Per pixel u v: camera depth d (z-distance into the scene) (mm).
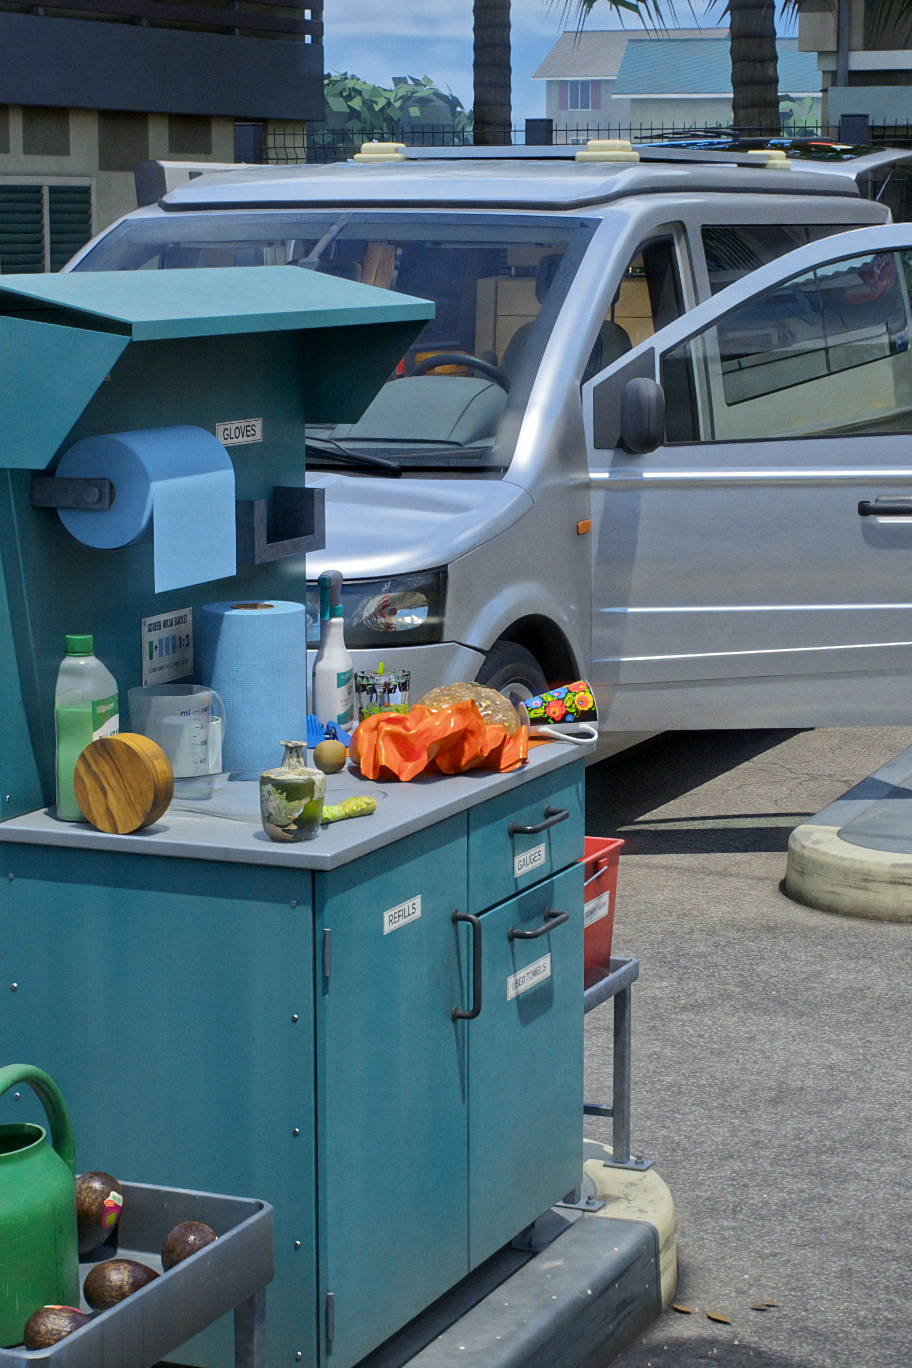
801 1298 4896
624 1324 4672
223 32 21972
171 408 4373
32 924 4016
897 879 7485
